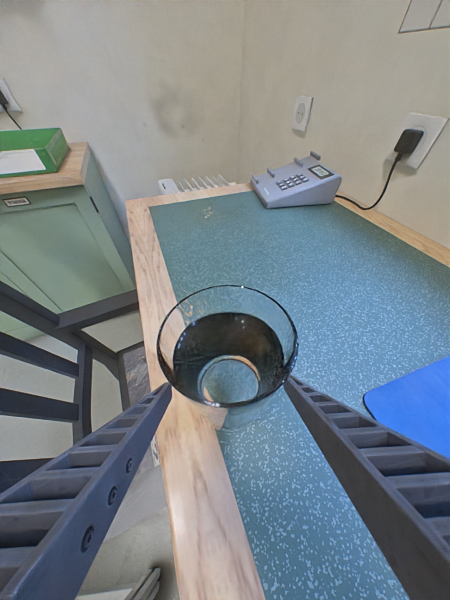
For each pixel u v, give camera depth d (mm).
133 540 652
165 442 207
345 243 444
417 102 421
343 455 58
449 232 430
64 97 813
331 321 306
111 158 998
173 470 193
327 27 544
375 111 495
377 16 443
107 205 967
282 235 464
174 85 899
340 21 512
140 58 812
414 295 342
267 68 788
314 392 91
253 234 467
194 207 556
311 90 639
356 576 153
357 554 159
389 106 466
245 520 171
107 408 903
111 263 918
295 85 689
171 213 533
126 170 1054
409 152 434
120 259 920
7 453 797
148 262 398
